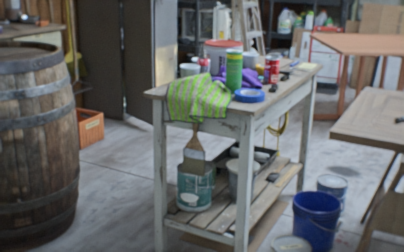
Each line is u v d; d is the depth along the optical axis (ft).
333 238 7.521
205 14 15.946
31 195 6.997
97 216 8.421
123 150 11.336
